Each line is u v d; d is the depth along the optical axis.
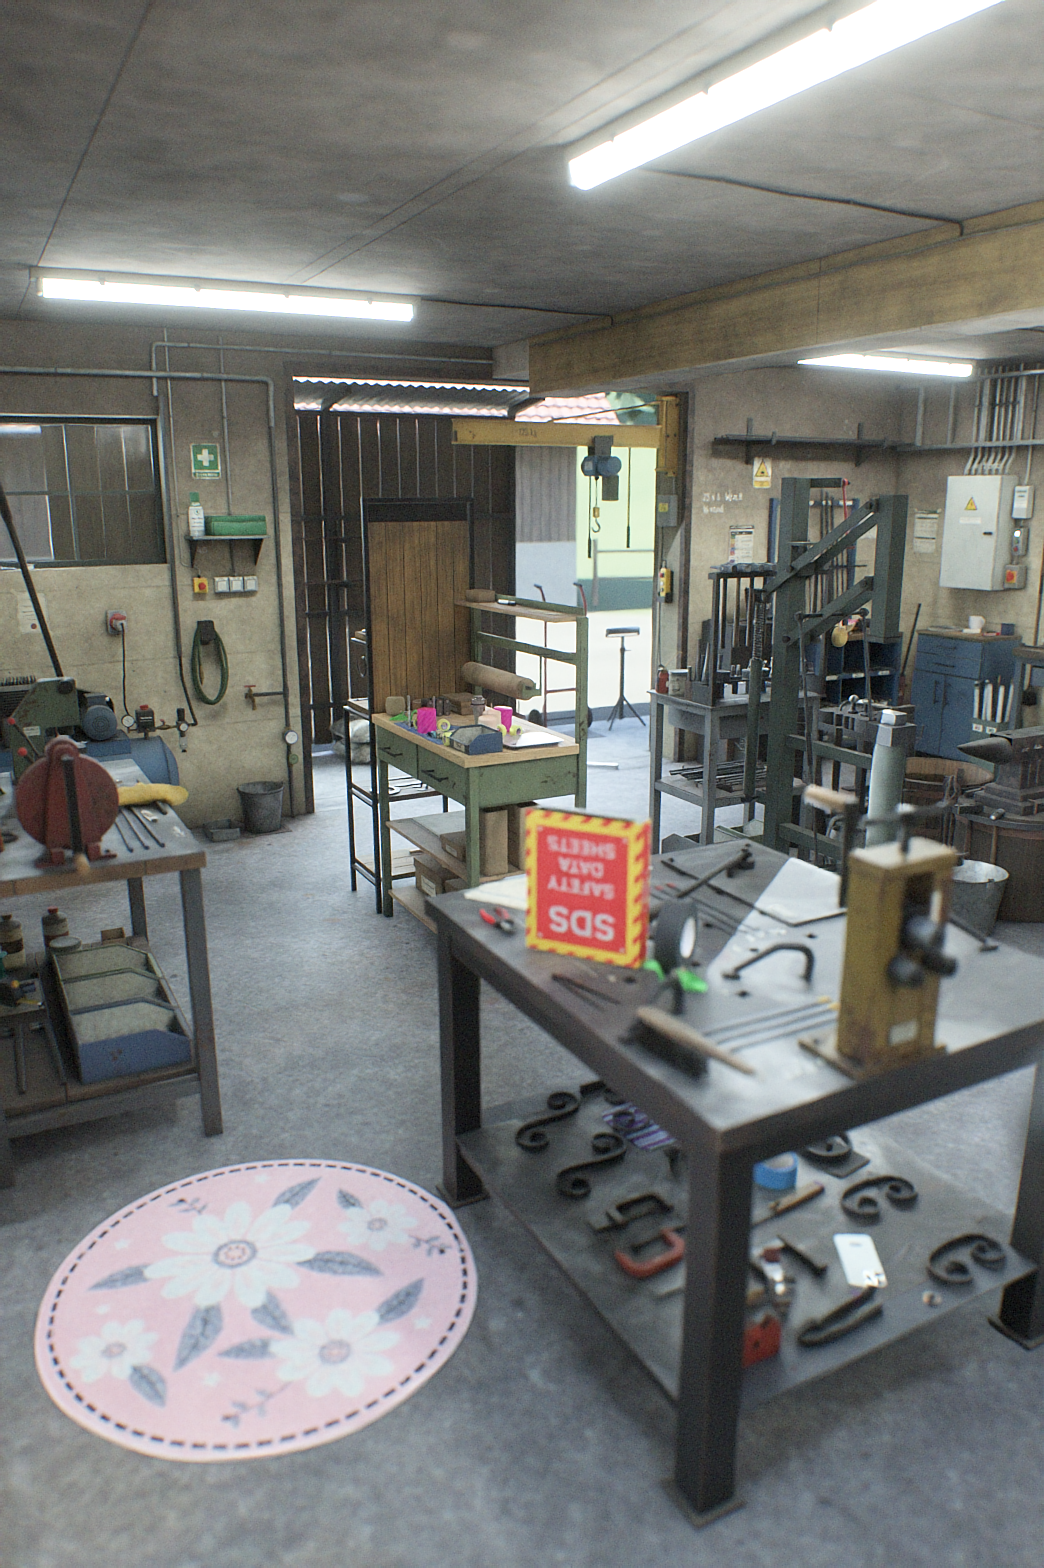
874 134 2.577
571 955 2.322
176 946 4.444
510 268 4.112
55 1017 3.380
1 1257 2.589
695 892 2.692
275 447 5.750
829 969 2.244
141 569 5.624
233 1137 3.099
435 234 3.575
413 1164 2.972
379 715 4.518
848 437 7.618
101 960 3.632
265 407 5.735
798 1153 2.649
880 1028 1.815
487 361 6.203
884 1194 2.494
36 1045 3.203
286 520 5.919
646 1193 2.478
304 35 2.016
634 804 6.502
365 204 3.203
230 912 4.814
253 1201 2.803
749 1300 2.136
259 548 5.765
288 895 5.021
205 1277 2.522
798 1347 2.038
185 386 5.527
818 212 3.296
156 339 5.414
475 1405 2.163
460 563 4.619
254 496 5.811
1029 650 6.600
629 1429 2.103
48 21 1.927
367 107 2.401
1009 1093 3.301
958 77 2.214
